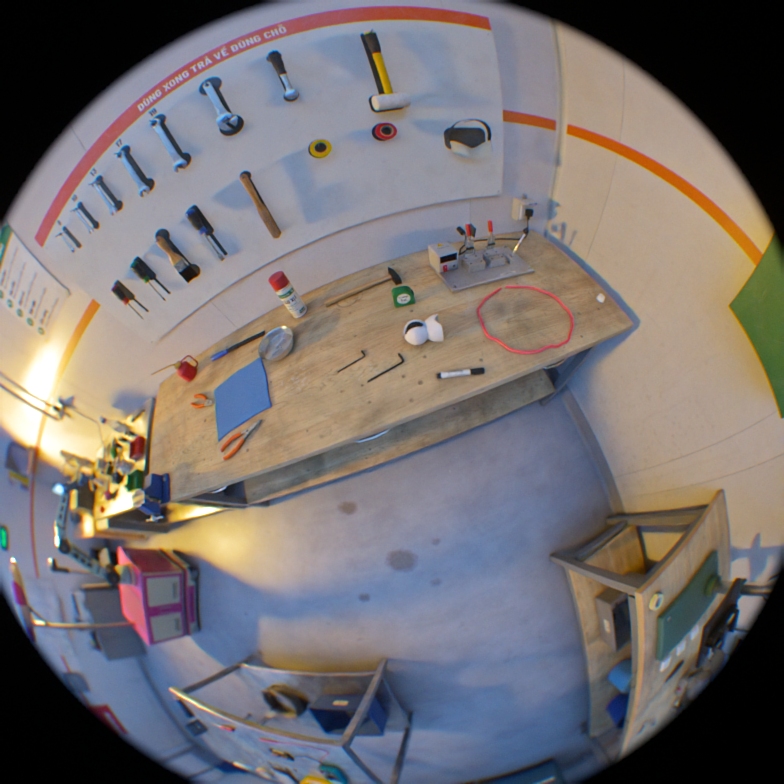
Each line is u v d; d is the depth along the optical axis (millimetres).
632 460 857
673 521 486
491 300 740
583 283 703
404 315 780
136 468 867
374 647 1036
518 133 423
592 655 523
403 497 1408
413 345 725
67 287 290
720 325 221
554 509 1176
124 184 202
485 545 1197
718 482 284
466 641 959
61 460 897
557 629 836
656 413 650
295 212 610
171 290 634
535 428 1392
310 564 1333
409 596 1158
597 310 646
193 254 570
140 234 385
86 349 552
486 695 712
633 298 598
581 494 1160
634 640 257
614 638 446
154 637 675
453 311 749
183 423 825
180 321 767
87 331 500
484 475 1359
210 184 395
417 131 431
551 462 1288
